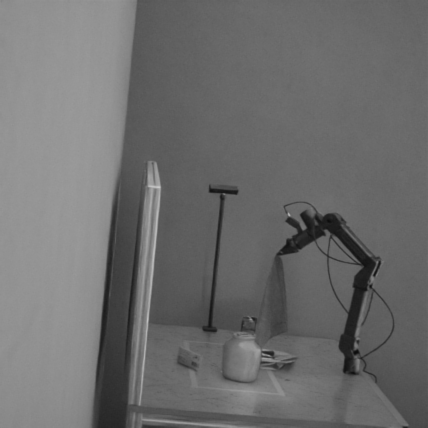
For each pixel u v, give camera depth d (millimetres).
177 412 3853
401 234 5590
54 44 855
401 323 5631
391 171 5559
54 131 937
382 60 5507
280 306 4747
